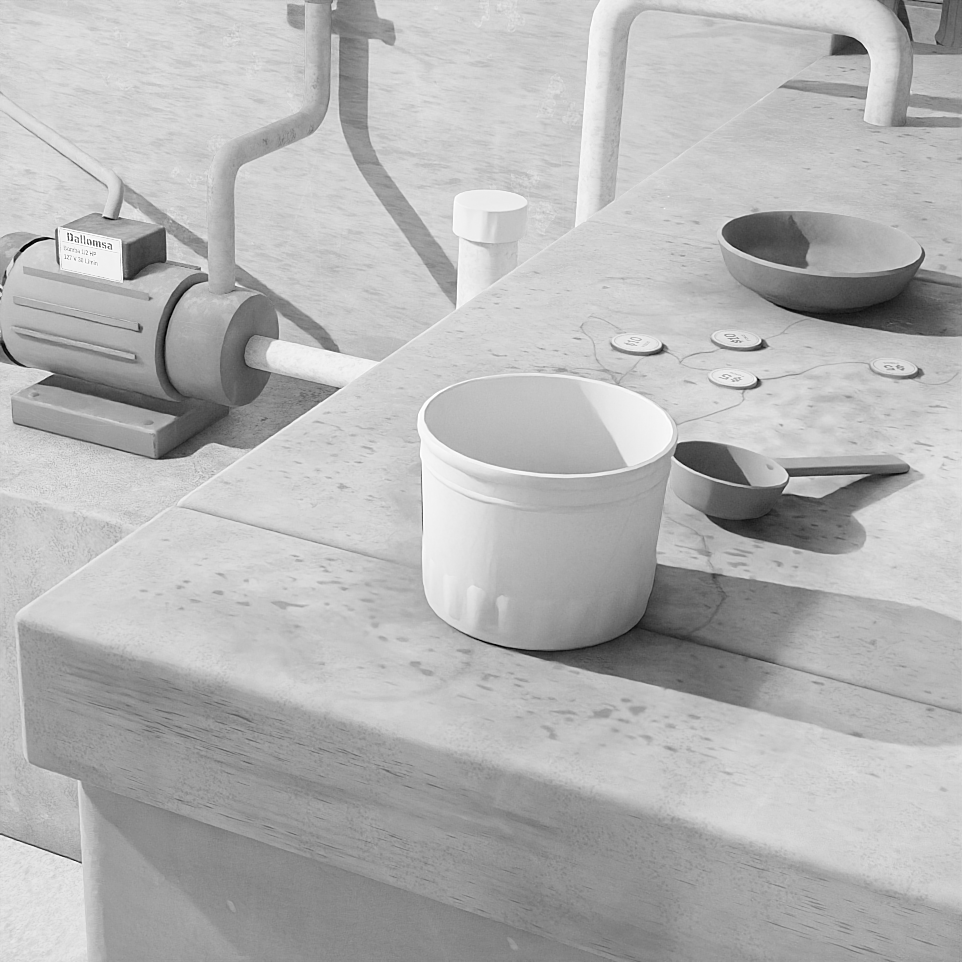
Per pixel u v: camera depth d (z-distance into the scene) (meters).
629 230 1.149
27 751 0.703
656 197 1.219
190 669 0.652
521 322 0.987
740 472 0.800
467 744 0.614
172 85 1.976
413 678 0.649
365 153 1.907
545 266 1.076
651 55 1.735
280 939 0.698
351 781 0.638
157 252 1.814
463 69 1.823
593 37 1.506
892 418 0.890
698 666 0.667
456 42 1.815
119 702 0.672
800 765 0.612
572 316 1.000
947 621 0.707
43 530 1.727
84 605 0.685
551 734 0.620
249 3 1.897
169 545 0.732
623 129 1.775
